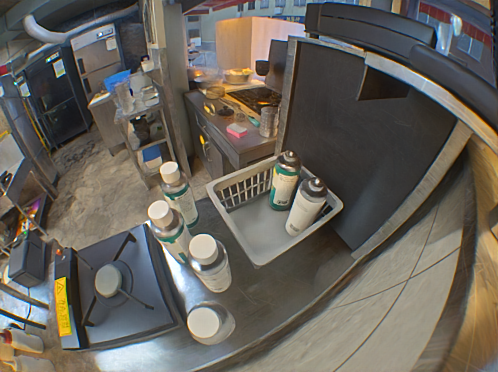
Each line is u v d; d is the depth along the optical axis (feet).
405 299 0.321
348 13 0.647
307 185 1.222
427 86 0.212
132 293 0.992
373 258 1.286
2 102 1.740
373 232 1.245
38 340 0.531
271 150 3.431
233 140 3.229
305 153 1.657
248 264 1.432
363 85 0.370
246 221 1.703
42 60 4.073
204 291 1.263
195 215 1.584
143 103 4.389
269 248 1.516
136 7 5.941
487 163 0.423
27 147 3.658
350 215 1.396
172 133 5.474
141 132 4.672
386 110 0.813
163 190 1.246
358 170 1.183
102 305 0.878
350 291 0.967
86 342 0.660
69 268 0.943
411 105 0.652
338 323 0.595
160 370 0.775
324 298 1.474
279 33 6.439
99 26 6.426
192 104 4.642
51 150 8.226
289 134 1.756
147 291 1.021
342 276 1.208
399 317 0.272
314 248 1.522
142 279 1.076
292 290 1.273
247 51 6.794
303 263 1.429
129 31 8.036
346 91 1.010
